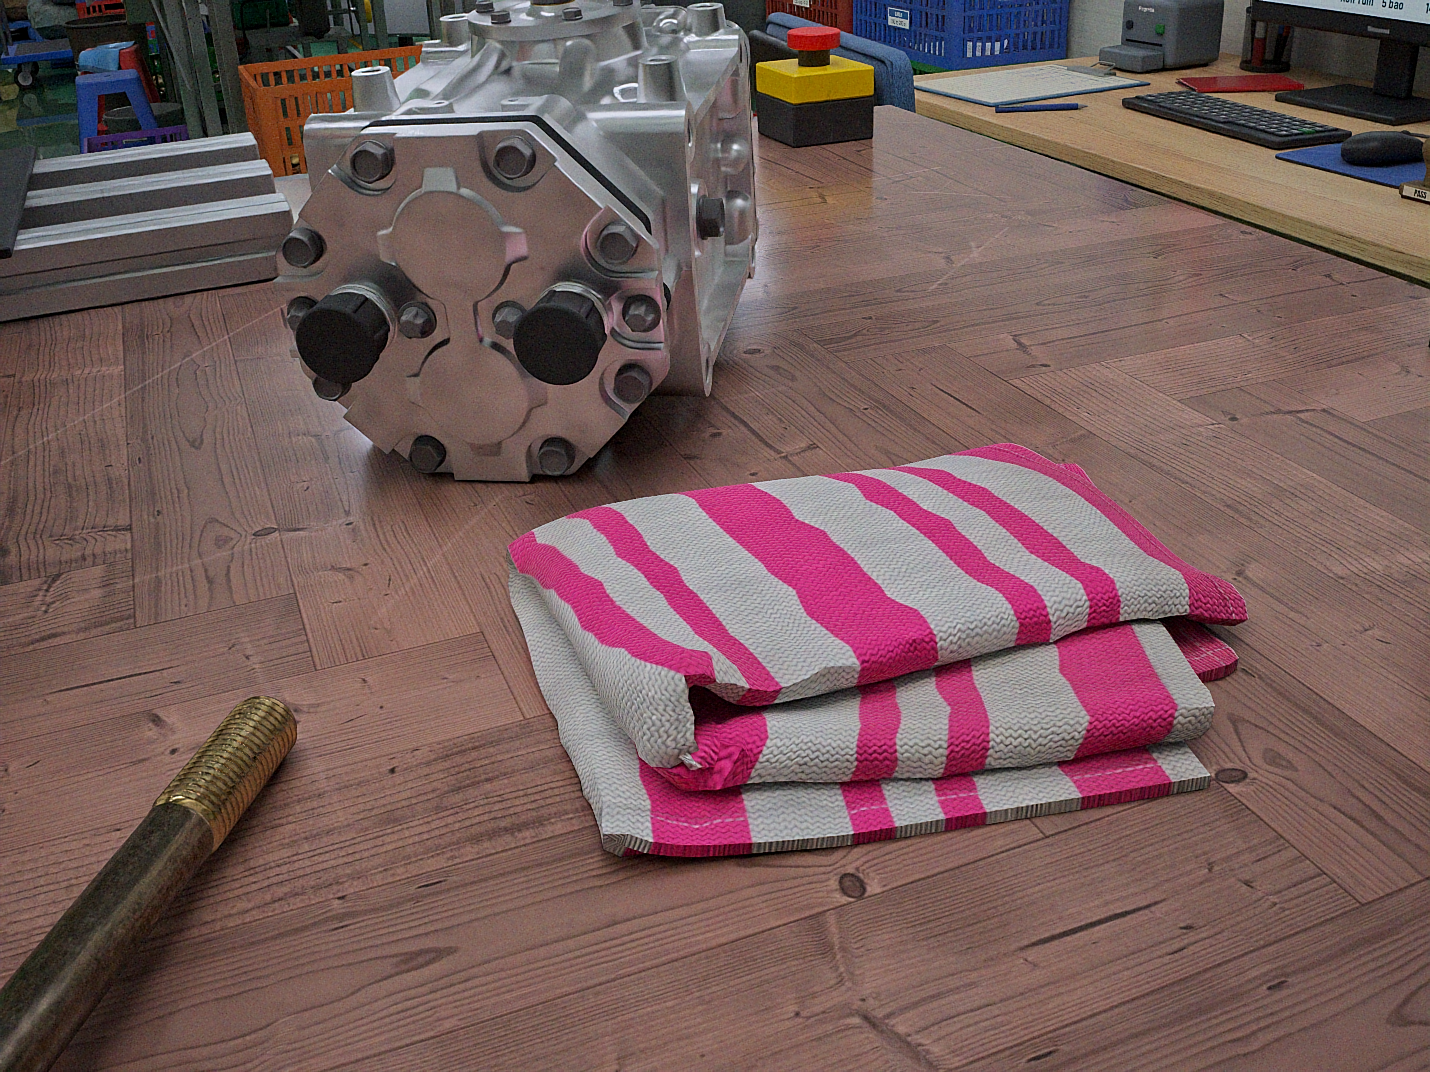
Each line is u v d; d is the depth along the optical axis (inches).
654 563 15.23
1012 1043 10.81
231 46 127.96
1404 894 12.05
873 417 22.08
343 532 19.22
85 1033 11.22
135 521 19.80
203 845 12.51
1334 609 16.36
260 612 17.33
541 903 12.46
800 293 27.88
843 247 30.69
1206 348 24.29
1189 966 11.44
